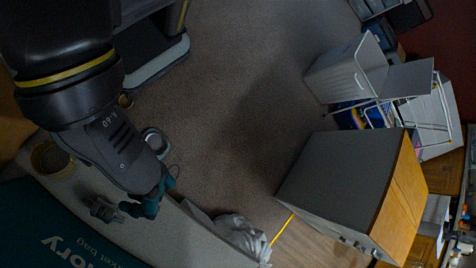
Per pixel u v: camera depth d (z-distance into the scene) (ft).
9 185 0.466
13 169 0.598
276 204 4.636
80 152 0.306
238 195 4.260
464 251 4.125
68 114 0.240
